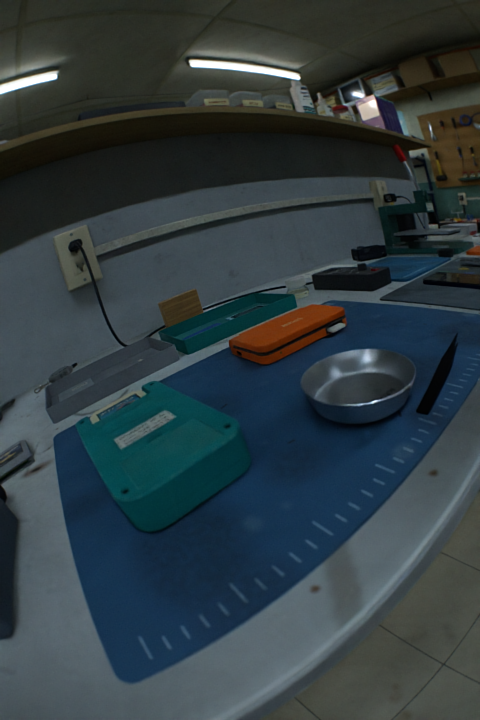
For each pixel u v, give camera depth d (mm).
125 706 64
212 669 82
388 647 536
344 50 1645
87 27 796
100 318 602
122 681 76
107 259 583
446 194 2341
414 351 273
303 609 102
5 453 275
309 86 2436
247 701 67
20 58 767
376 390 218
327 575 115
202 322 559
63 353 569
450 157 2065
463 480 135
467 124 1710
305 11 1074
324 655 81
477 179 1967
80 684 71
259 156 724
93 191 526
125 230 589
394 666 478
